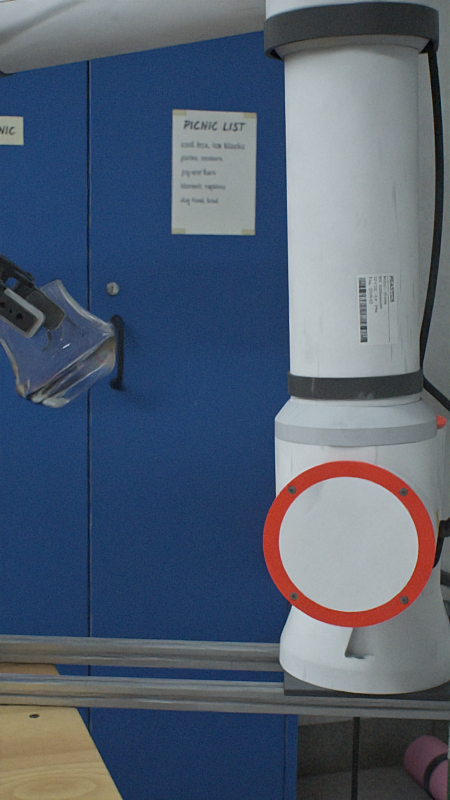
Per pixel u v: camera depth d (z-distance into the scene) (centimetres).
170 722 223.2
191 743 225.0
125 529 215.6
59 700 99.9
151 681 100.5
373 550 82.1
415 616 97.8
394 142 80.8
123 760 221.6
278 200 215.1
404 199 81.9
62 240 205.3
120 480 214.1
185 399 215.4
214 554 221.0
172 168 208.8
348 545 82.5
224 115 210.1
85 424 210.9
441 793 263.5
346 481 81.9
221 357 216.2
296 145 82.6
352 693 97.1
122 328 206.7
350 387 82.2
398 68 80.4
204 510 219.3
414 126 82.3
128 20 97.7
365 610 82.8
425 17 79.7
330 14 78.2
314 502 82.6
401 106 80.9
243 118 211.1
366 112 80.0
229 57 209.1
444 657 99.0
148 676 220.7
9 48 100.5
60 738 93.8
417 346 84.7
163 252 210.6
